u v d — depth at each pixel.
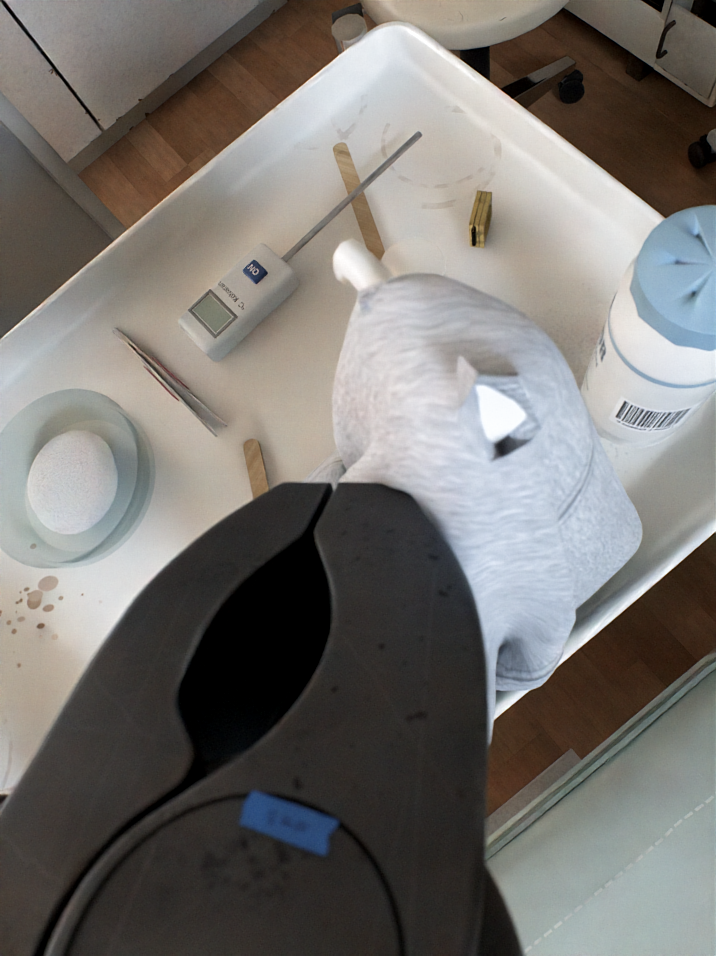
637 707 0.988
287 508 0.137
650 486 0.303
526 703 1.022
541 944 0.368
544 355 0.119
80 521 0.341
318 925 0.066
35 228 0.898
